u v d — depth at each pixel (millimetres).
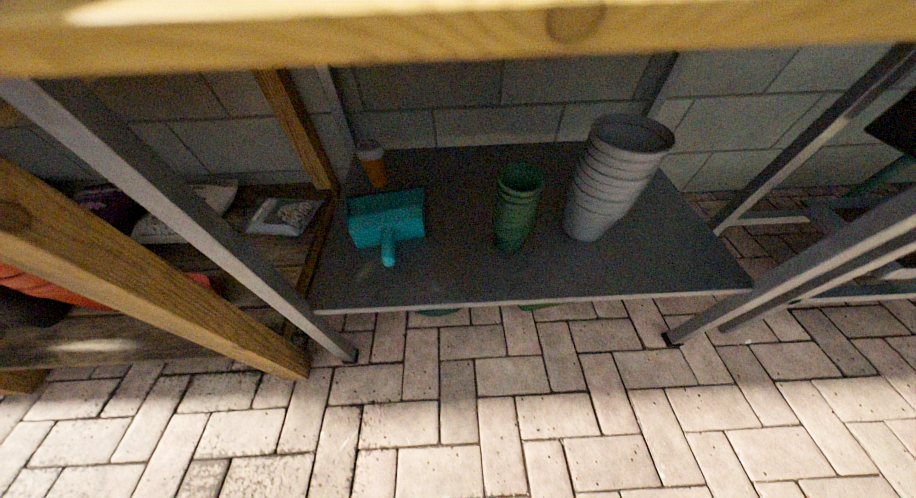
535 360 803
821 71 844
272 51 175
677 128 975
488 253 646
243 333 556
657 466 650
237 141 939
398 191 783
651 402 730
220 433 709
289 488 639
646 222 696
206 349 660
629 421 706
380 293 587
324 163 956
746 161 1105
